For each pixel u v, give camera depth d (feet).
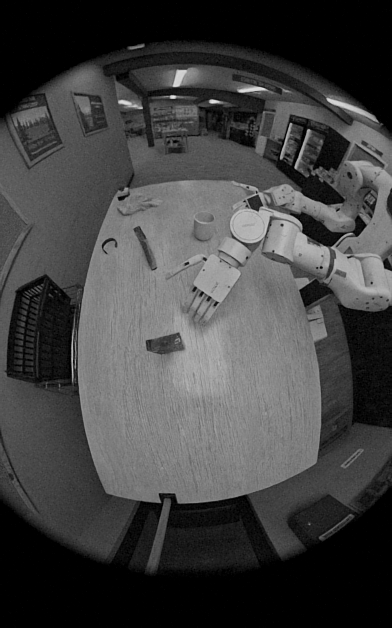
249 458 1.021
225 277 1.038
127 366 1.407
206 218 1.794
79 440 1.972
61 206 2.272
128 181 7.011
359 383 2.736
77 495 0.842
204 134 16.022
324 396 3.207
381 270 0.479
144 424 1.200
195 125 13.235
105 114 2.110
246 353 1.432
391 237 0.410
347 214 1.071
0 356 0.933
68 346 2.690
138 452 1.075
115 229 2.097
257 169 8.512
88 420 1.174
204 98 5.831
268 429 1.134
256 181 7.414
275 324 1.524
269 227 0.879
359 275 0.642
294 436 1.058
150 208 2.252
